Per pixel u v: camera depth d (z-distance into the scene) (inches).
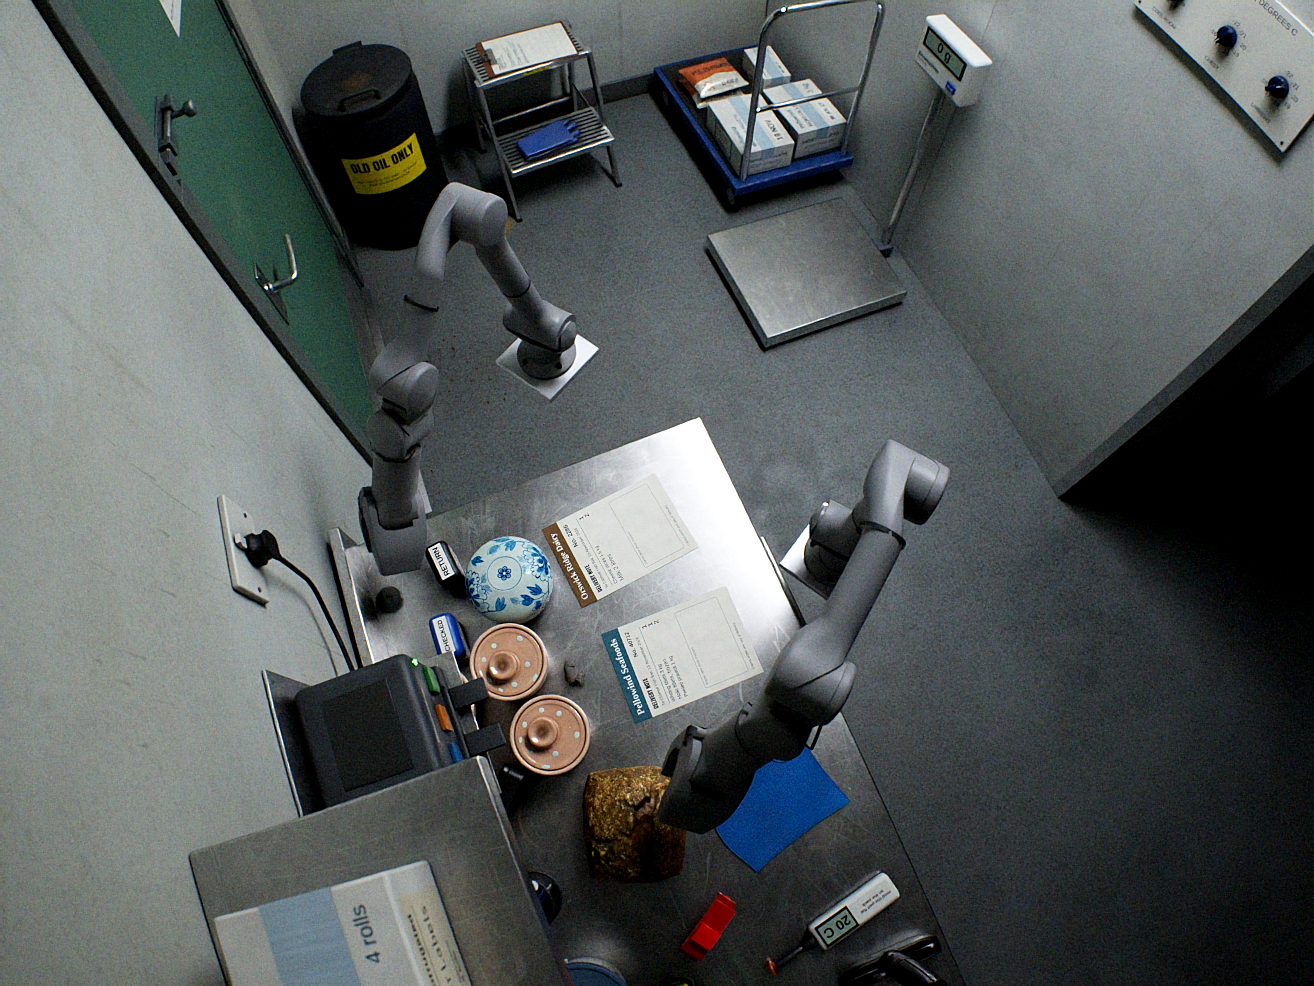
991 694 77.78
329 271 78.66
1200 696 76.69
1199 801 71.86
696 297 97.96
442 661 36.33
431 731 29.59
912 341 95.44
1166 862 69.42
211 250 38.50
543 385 51.53
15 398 17.60
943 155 83.13
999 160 74.29
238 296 42.50
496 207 34.49
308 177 79.46
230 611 27.98
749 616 45.87
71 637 17.09
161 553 23.94
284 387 47.16
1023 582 82.71
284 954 14.31
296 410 48.31
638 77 110.69
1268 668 77.56
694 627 45.58
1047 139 66.19
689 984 36.90
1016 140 70.44
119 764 17.05
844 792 41.68
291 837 18.54
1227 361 58.75
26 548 16.34
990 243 81.73
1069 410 79.22
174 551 24.99
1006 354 86.96
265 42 77.78
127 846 15.84
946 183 84.91
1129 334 66.14
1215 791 72.17
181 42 42.94
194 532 27.21
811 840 40.63
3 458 16.37
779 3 102.02
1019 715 76.77
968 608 81.63
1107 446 74.89
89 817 14.89
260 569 31.83
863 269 96.10
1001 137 72.39
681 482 49.34
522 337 50.06
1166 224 56.57
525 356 51.58
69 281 22.36
